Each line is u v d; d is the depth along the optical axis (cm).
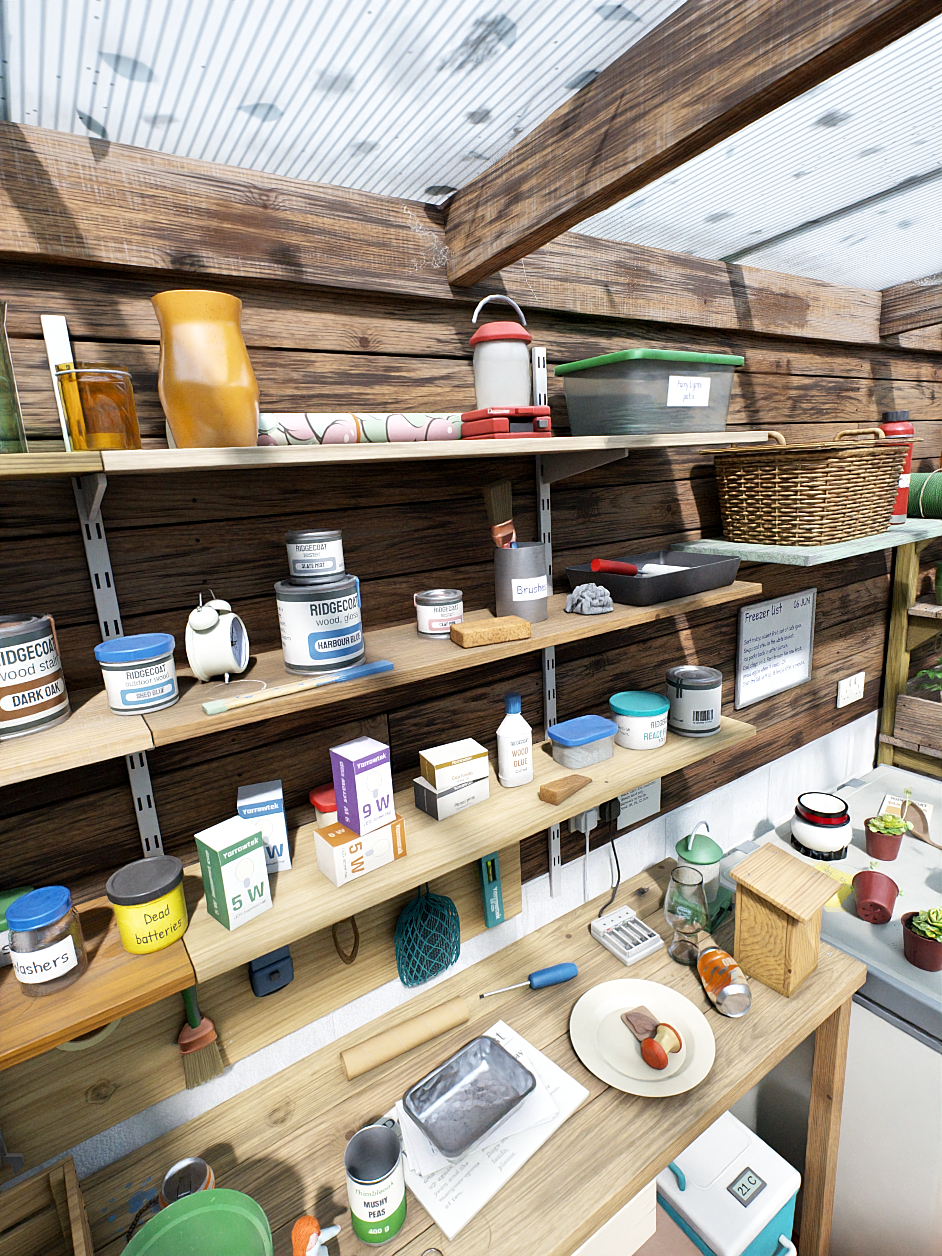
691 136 67.7
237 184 86.4
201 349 73.8
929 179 112.1
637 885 154.9
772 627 178.6
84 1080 95.0
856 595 203.6
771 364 161.2
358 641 89.4
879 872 145.4
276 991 105.5
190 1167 85.7
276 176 89.0
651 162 72.3
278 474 98.4
